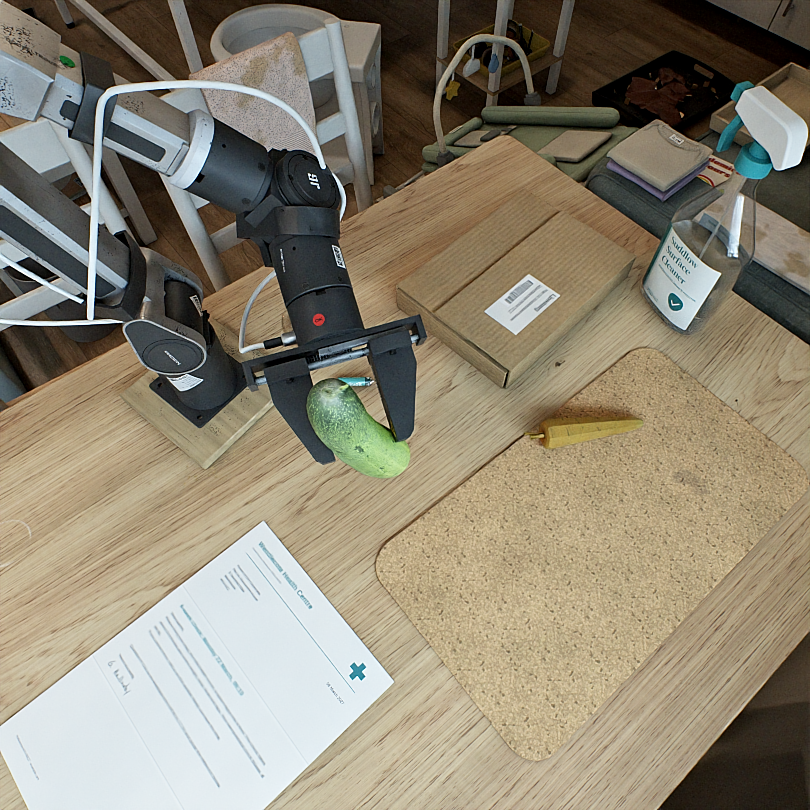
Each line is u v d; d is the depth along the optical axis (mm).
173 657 567
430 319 738
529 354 696
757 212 1044
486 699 547
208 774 519
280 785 514
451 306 731
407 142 2118
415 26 2504
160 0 2628
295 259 477
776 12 2203
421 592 596
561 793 511
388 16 2545
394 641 575
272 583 602
